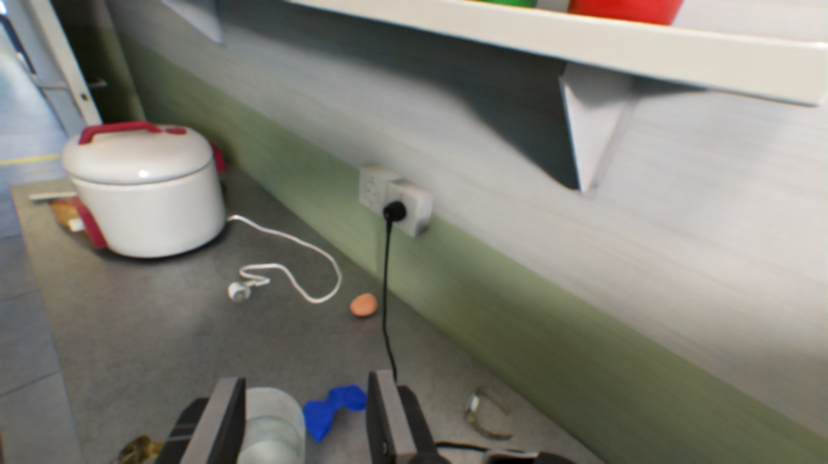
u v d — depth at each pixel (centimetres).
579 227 45.2
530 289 54.0
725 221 34.6
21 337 152.9
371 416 10.9
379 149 67.6
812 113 28.7
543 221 48.6
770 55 14.5
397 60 56.8
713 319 38.2
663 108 34.9
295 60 77.0
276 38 79.3
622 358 47.2
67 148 69.1
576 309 49.6
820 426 35.3
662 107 35.0
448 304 69.1
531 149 46.2
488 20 22.1
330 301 76.6
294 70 78.6
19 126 322.9
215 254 84.6
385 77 60.0
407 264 73.9
